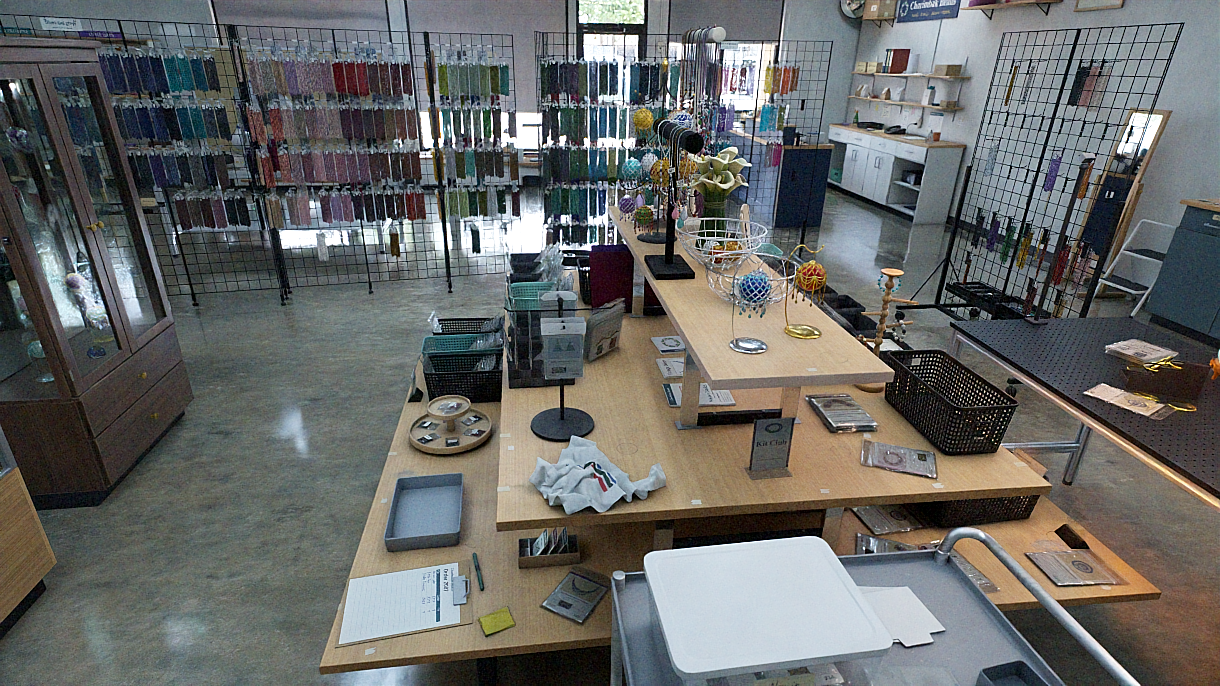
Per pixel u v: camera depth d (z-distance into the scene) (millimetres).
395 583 1772
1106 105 5793
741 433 1796
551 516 1462
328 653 1574
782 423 1579
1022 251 4196
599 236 5472
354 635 1616
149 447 3239
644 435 1778
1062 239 2583
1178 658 2229
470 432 2433
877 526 2013
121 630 2262
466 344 2975
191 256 6231
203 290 5375
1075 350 2481
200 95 6841
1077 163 6095
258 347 4375
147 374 3123
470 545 1916
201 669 2122
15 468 2251
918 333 4764
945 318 5046
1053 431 3540
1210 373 2315
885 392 1974
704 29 2277
